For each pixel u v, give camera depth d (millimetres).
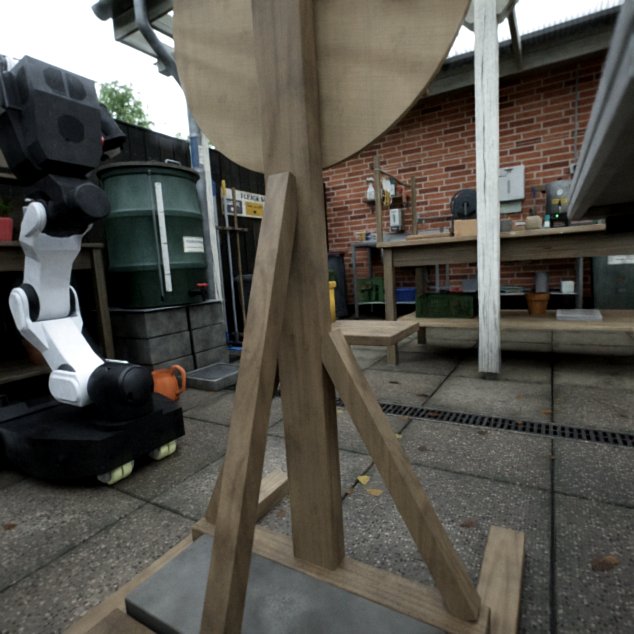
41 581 827
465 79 3731
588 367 2133
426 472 1171
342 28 614
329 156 655
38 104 1152
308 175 609
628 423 1417
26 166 1228
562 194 3537
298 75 593
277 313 583
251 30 696
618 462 1159
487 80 1817
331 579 676
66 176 1264
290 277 652
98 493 1157
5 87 1152
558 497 1010
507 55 3525
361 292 4570
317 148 628
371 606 612
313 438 674
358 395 621
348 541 895
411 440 1391
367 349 2935
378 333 657
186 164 3147
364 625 580
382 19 582
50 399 1482
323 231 647
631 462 1155
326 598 632
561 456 1214
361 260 4963
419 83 568
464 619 584
